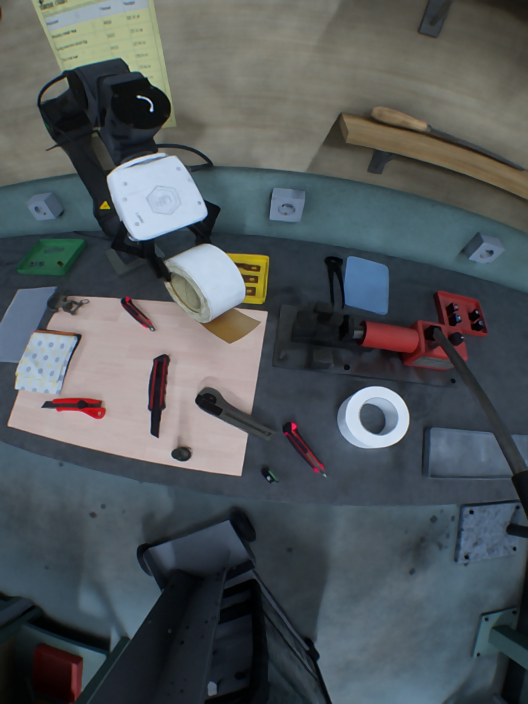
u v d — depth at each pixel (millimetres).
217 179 553
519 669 661
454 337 481
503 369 583
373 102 313
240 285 339
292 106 348
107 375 543
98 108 171
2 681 535
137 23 199
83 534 1112
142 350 569
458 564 1072
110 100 152
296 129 395
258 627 593
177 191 274
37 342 555
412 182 460
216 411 502
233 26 212
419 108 301
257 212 647
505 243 558
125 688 288
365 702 719
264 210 637
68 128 320
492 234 546
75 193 587
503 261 620
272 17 196
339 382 556
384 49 219
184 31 218
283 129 398
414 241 648
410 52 213
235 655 506
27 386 519
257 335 591
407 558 1107
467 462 484
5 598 882
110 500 1201
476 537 1097
